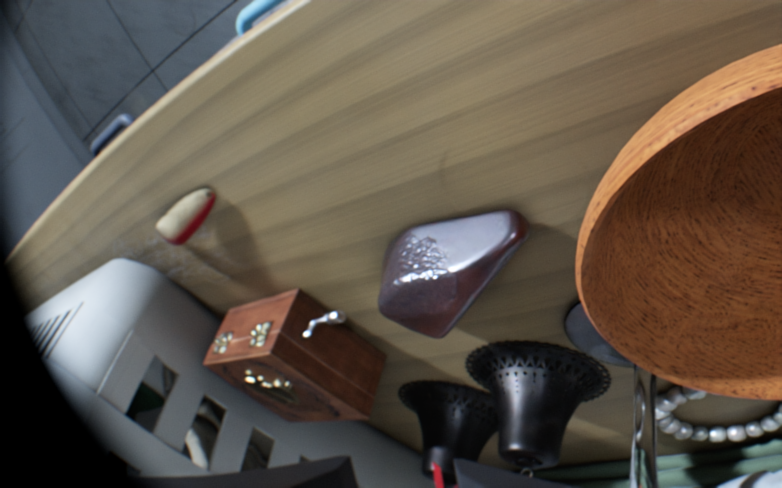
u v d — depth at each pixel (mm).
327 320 198
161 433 147
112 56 1051
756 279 178
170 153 171
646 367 147
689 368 156
